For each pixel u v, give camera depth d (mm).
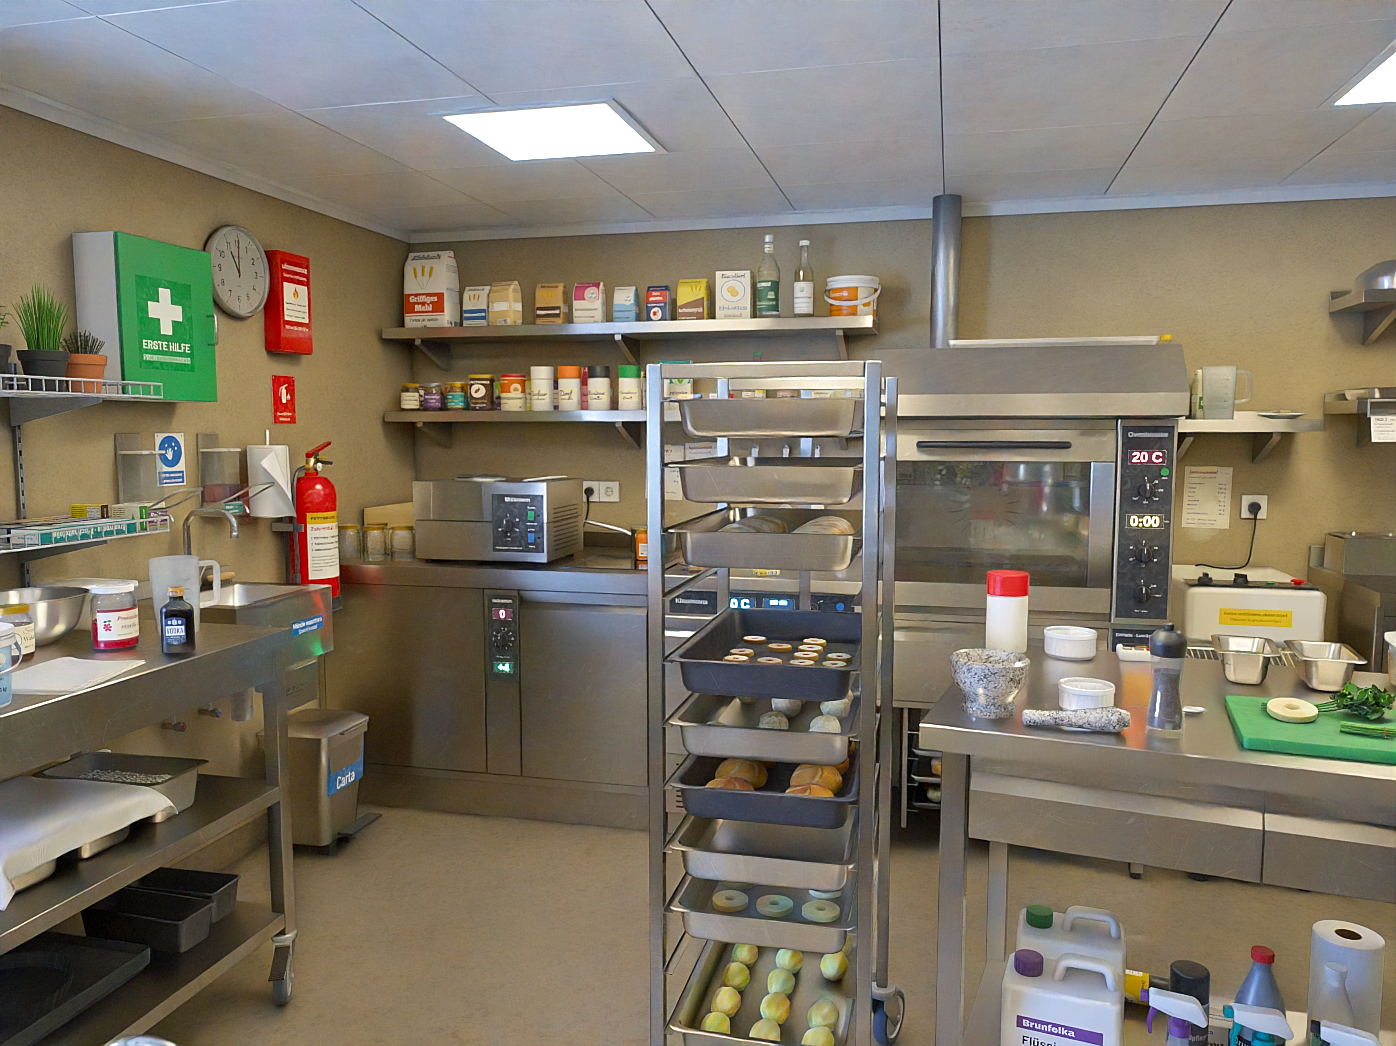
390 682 3615
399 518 3870
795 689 1709
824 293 3702
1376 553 3293
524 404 3947
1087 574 3018
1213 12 1997
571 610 3430
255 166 3167
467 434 4251
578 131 2779
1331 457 3500
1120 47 2181
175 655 2150
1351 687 1623
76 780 2174
